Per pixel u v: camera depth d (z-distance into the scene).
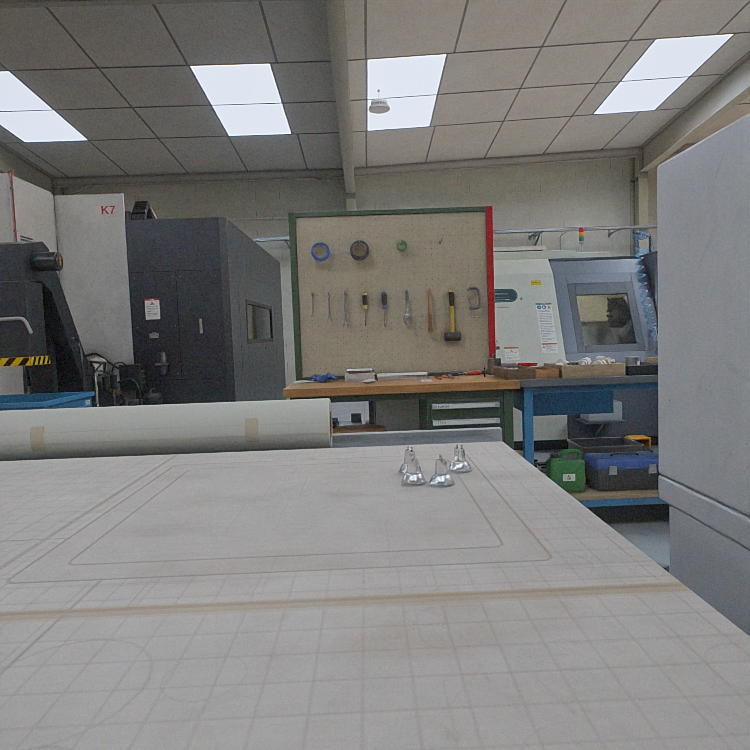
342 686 0.566
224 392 5.704
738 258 1.063
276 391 8.339
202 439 1.820
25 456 1.830
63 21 6.879
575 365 3.157
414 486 1.289
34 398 4.613
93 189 12.227
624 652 0.607
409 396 3.159
